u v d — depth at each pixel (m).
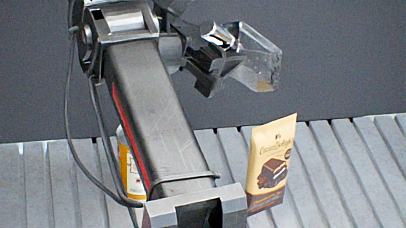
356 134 1.454
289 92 1.432
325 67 1.411
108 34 0.805
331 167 1.381
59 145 1.400
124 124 0.785
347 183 1.351
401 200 1.322
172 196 0.699
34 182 1.325
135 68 0.788
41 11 1.253
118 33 0.821
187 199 0.693
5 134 1.385
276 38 1.358
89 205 1.289
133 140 0.761
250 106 1.436
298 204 1.308
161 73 0.787
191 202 0.692
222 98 1.415
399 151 1.421
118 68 0.786
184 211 0.702
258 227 1.265
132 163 1.254
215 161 1.383
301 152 1.409
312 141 1.434
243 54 1.010
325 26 1.359
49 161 1.367
